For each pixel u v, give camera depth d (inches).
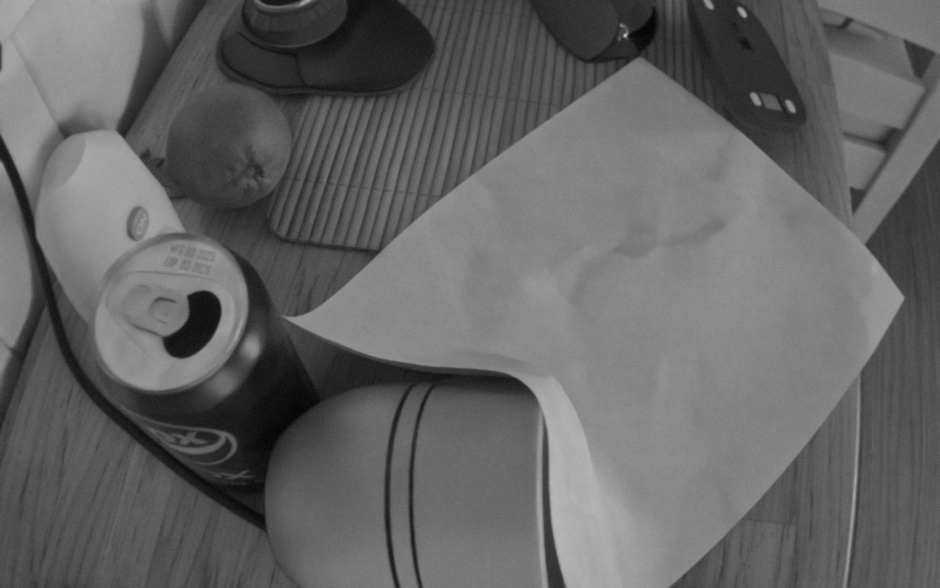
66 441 12.58
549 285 13.91
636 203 14.72
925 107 33.49
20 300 13.55
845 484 12.17
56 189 9.84
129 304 8.79
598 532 10.41
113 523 11.90
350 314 13.25
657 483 12.31
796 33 17.56
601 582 9.82
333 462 9.15
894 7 29.15
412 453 9.00
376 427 9.35
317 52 16.04
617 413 12.90
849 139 38.83
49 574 11.34
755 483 12.25
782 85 15.43
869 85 34.36
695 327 13.57
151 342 8.55
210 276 8.93
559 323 13.66
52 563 11.45
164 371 8.35
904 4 28.70
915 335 45.65
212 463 10.24
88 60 14.18
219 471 10.65
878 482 40.97
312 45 16.10
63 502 12.02
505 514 8.49
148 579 11.47
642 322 13.66
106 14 14.32
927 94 32.91
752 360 13.32
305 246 14.48
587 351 13.44
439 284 13.96
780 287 14.01
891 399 43.54
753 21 16.51
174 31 17.61
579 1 15.92
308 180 15.02
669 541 11.74
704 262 14.08
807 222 14.74
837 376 13.14
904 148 36.84
